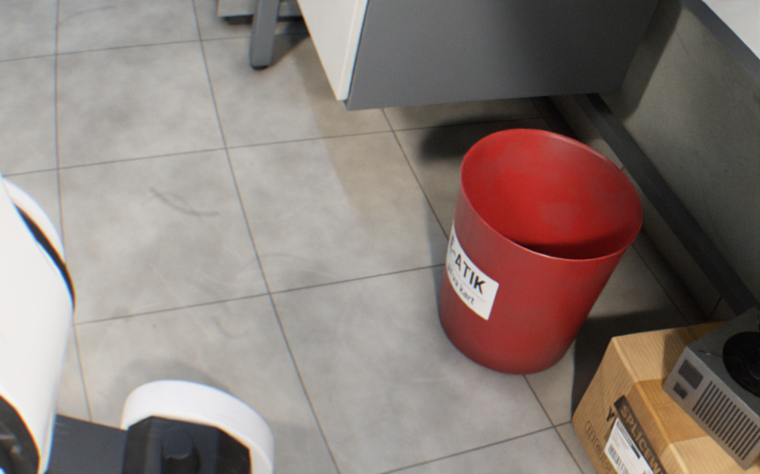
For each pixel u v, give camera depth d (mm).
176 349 1030
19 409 319
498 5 1236
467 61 1275
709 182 1514
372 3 1100
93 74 1308
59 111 1207
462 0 1190
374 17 1118
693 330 1213
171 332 1045
